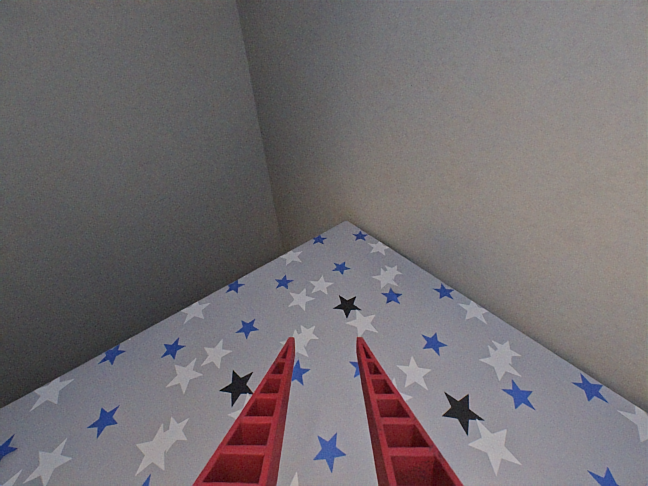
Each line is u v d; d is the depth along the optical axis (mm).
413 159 623
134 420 468
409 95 560
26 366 1053
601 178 388
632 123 342
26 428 467
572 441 415
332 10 614
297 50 763
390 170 692
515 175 473
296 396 484
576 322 503
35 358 1059
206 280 1403
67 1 671
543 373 492
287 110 937
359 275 696
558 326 533
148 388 507
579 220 430
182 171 1051
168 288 1282
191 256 1272
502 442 419
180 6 806
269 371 144
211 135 1051
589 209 414
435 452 98
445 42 465
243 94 1049
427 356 527
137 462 423
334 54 666
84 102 781
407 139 612
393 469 100
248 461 101
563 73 371
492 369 502
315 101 800
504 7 387
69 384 520
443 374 500
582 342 511
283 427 126
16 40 652
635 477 381
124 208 988
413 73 533
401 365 516
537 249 499
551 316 535
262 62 925
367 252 760
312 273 710
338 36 633
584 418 437
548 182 440
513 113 435
